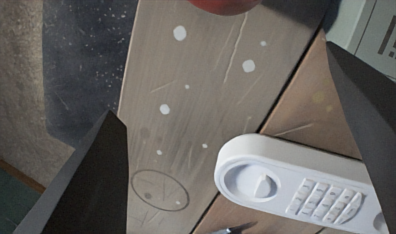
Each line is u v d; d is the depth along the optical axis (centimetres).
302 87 22.6
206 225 38.3
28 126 200.4
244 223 35.6
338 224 25.8
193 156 30.9
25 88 175.2
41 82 166.8
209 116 27.2
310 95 22.8
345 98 6.4
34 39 147.8
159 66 25.5
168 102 27.6
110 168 8.5
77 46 141.5
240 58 22.8
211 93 25.6
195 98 26.4
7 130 216.1
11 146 229.8
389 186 5.1
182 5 21.6
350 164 23.5
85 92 159.1
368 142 5.7
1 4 139.6
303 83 22.4
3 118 207.4
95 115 167.7
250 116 25.8
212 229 38.5
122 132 9.5
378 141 5.1
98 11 126.0
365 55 12.3
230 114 26.3
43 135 200.1
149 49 24.8
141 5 22.5
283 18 19.9
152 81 26.7
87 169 7.6
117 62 140.1
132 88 27.9
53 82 162.7
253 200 27.2
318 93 22.4
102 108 162.4
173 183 34.8
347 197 23.0
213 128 27.9
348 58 6.1
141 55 25.4
